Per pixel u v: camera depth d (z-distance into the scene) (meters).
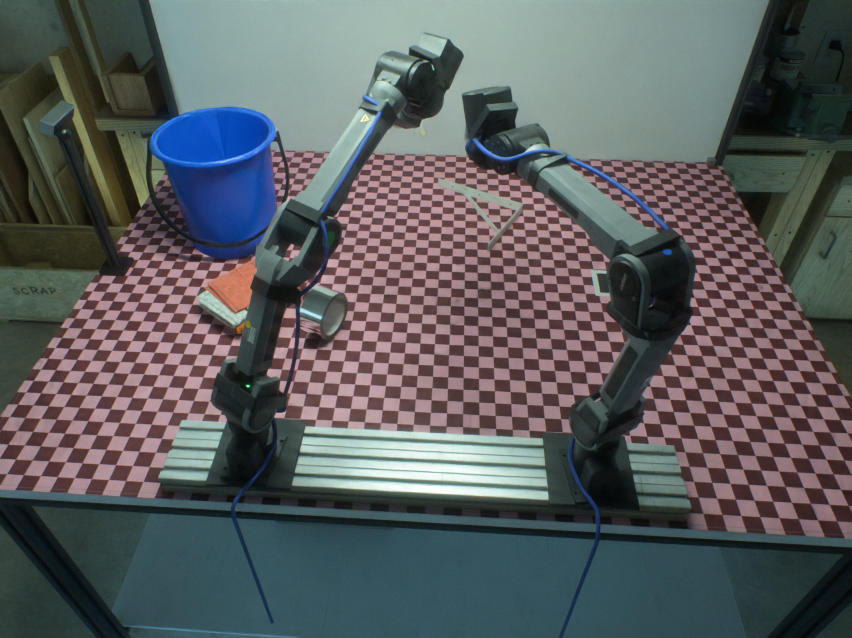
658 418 1.179
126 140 2.226
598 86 1.726
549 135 1.830
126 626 1.591
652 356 0.795
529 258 1.530
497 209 1.683
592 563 1.693
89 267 2.803
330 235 0.921
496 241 1.576
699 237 1.588
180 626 1.582
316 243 0.903
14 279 2.546
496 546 1.730
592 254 1.540
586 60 1.682
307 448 1.087
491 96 0.921
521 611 1.603
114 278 1.484
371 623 1.584
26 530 1.200
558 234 1.600
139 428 1.170
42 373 1.270
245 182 1.414
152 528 1.774
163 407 1.205
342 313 1.347
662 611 1.601
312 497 1.053
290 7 1.642
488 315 1.385
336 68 1.741
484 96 0.917
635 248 0.748
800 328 1.350
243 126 1.542
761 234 2.364
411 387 1.238
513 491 1.024
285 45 1.708
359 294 1.438
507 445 1.094
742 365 1.274
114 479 1.092
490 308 1.402
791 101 1.967
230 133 1.560
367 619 1.591
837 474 1.090
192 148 1.547
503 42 1.665
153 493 1.071
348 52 1.710
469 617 1.594
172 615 1.601
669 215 1.658
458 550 1.722
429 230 1.616
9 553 1.970
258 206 1.479
